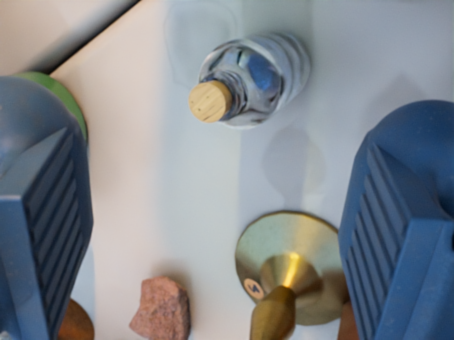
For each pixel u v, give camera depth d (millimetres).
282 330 233
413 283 82
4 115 90
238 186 291
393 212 82
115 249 350
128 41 285
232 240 307
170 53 277
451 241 77
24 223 77
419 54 227
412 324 86
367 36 233
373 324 90
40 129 94
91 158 328
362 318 99
